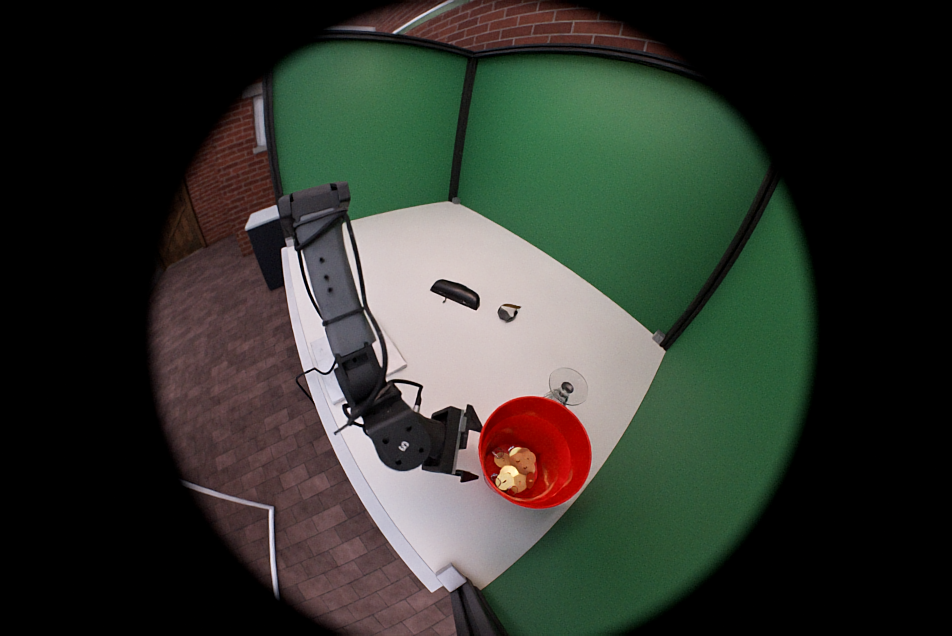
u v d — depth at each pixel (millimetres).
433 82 789
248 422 1022
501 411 375
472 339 666
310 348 550
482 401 544
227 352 1282
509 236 1159
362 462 399
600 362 681
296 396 1252
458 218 1228
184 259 1945
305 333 578
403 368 568
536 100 727
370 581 665
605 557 164
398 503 361
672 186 549
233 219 1752
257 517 678
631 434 463
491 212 1243
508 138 933
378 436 217
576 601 123
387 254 894
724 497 98
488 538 340
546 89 666
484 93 870
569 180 835
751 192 343
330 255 234
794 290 131
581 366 659
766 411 111
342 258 243
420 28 882
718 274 523
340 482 992
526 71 663
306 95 505
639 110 484
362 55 505
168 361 980
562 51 491
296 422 1142
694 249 582
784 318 139
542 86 668
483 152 1082
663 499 175
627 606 80
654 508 175
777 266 192
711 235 514
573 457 361
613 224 786
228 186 1466
